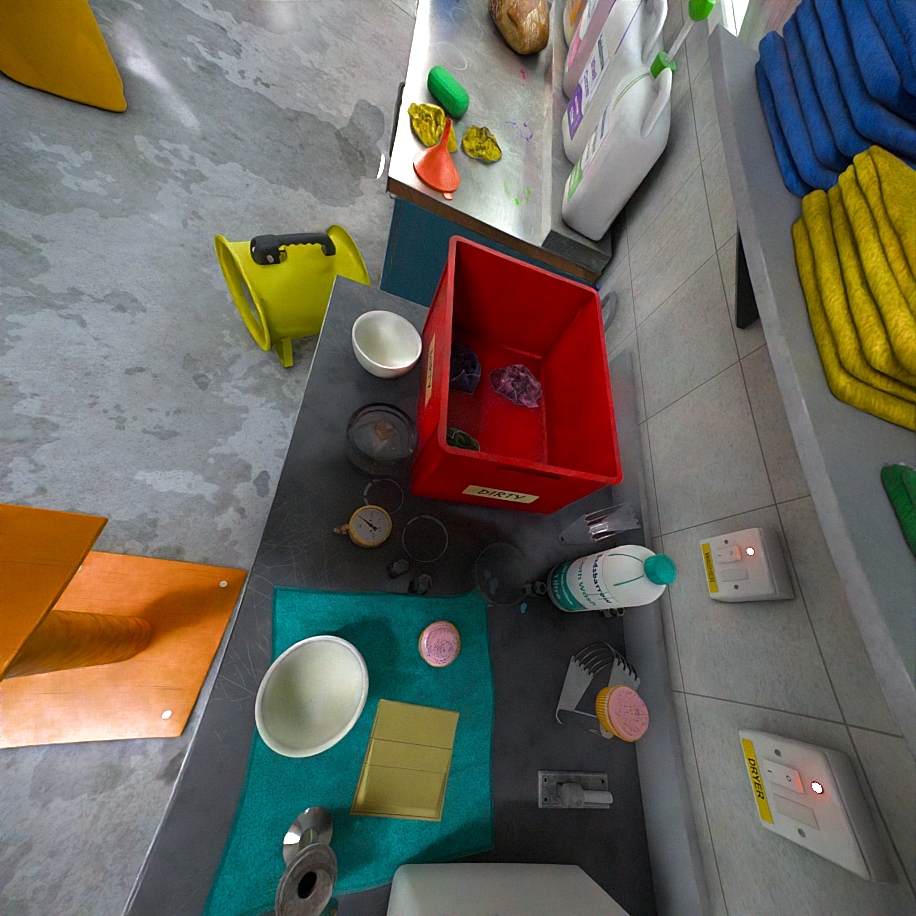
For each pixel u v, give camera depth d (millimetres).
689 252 824
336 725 497
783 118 405
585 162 980
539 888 504
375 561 620
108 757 1095
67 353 1376
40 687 1089
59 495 1237
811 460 269
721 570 570
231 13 2190
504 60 1302
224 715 495
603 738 660
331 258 1427
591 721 568
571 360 790
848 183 329
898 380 289
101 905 1030
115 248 1554
